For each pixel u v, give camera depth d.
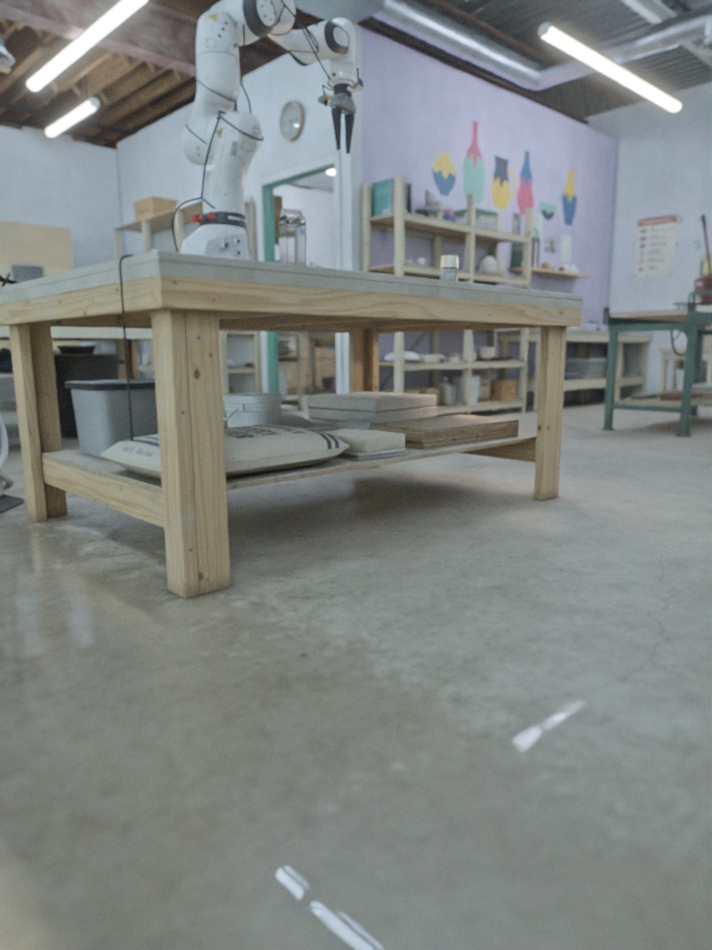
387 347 5.852
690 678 1.227
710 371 7.180
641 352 8.094
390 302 1.924
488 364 6.148
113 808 0.884
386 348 5.846
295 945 0.678
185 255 1.476
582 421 5.780
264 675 1.248
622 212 8.100
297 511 2.542
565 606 1.578
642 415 6.295
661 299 7.905
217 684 1.215
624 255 8.151
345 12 4.780
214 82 1.744
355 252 5.463
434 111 5.869
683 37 5.336
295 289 1.691
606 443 4.383
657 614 1.527
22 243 6.964
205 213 1.808
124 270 1.554
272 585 1.732
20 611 1.565
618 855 0.797
